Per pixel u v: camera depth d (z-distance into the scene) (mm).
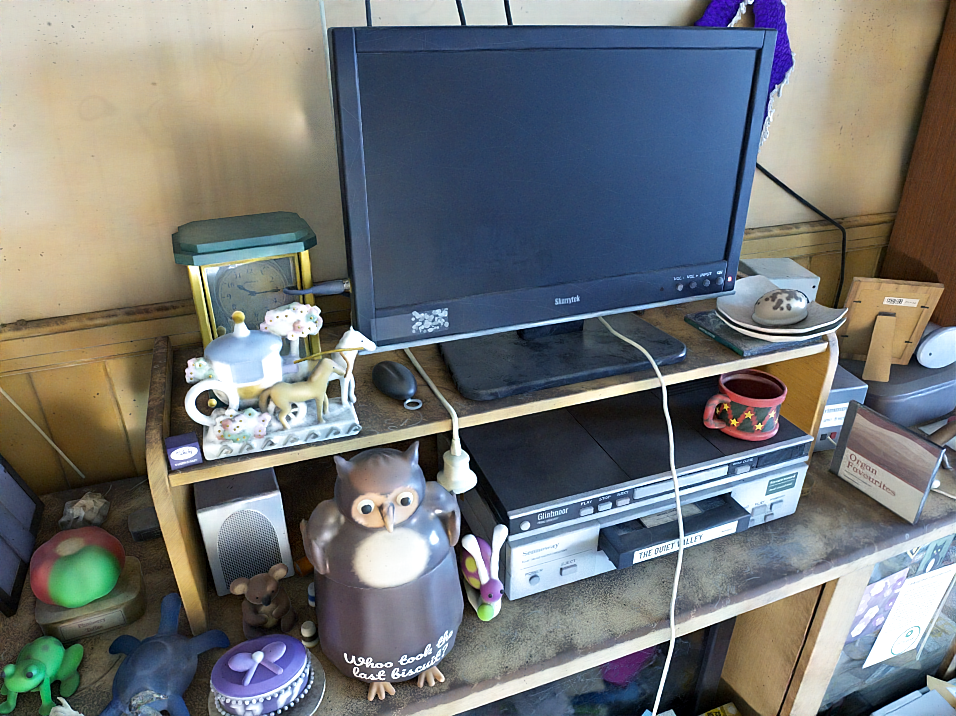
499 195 761
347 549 627
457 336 814
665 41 746
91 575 713
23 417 931
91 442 983
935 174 1269
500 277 807
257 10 832
